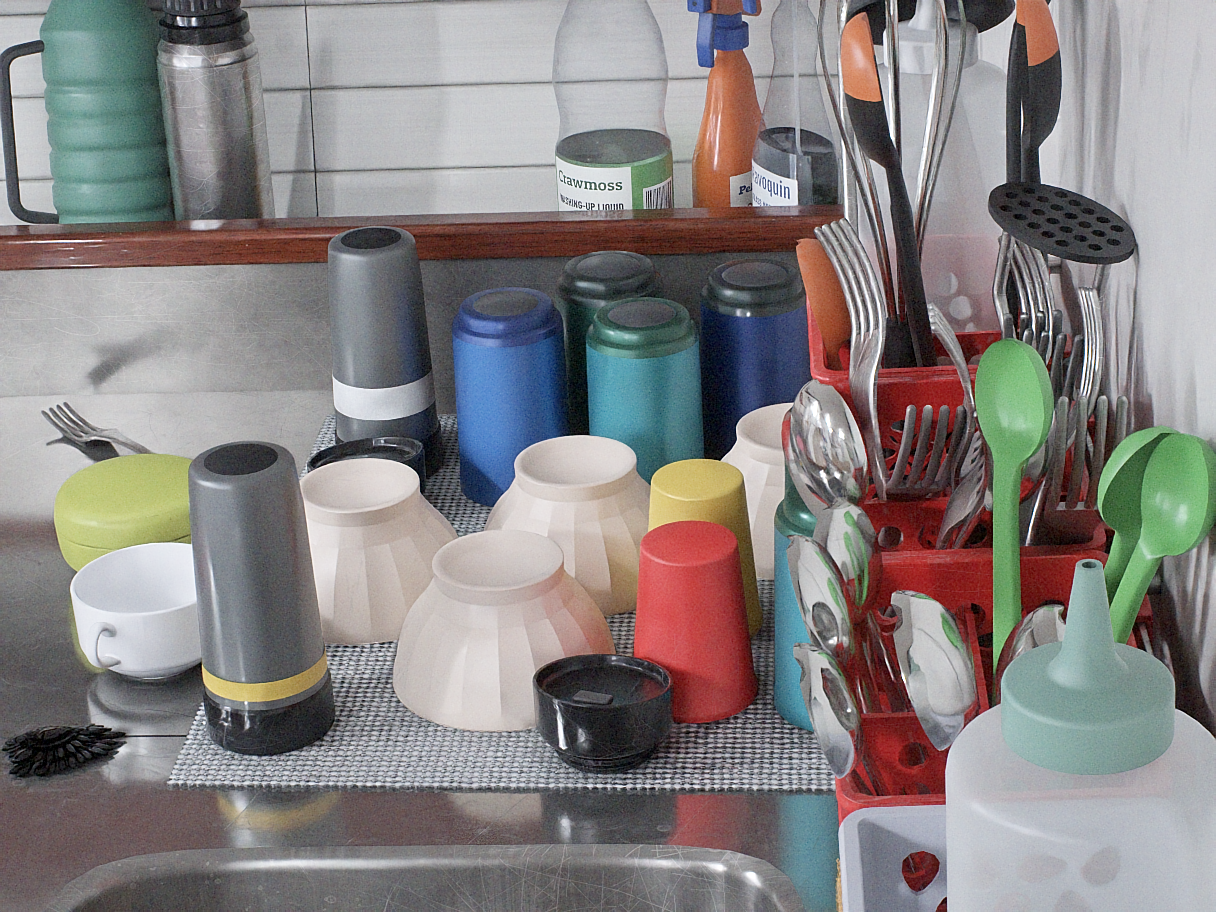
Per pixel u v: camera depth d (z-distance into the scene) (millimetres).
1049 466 1051
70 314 2140
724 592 1620
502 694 1638
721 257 2094
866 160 1179
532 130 2296
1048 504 980
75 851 1542
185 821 1567
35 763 1635
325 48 2287
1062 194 1092
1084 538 1010
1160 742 667
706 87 2279
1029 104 1138
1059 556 1001
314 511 1758
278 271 2115
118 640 1688
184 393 2165
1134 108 1054
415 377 1954
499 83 2290
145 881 1530
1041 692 670
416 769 1607
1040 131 1110
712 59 2142
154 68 2227
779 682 1640
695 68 2275
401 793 1587
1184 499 888
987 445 989
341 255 1913
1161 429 885
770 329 1919
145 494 1824
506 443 1913
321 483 1808
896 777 948
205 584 1593
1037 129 1107
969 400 1039
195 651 1703
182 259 2108
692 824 1542
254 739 1623
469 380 1904
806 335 1945
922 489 1085
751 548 1732
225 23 2125
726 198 2191
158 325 2141
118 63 2198
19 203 2235
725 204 2194
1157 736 665
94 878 1518
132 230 2109
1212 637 893
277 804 1581
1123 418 953
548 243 2088
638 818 1551
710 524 1652
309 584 1611
